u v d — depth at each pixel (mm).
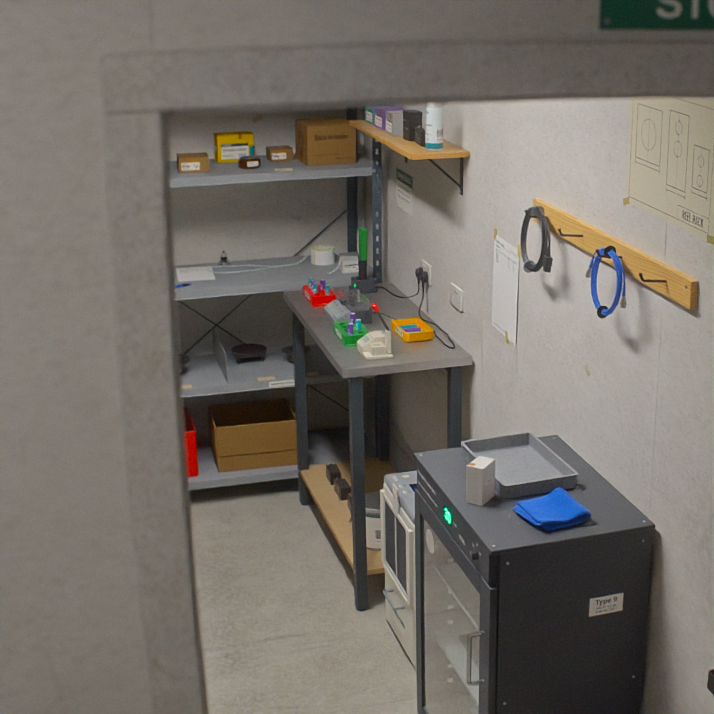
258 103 1177
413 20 1221
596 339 3305
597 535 2983
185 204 5162
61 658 1275
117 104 1129
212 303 5322
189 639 1306
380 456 5216
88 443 1223
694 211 2756
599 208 3216
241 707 3763
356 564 4294
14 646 1252
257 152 5210
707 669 2871
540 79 1271
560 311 3514
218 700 3793
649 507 3095
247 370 5170
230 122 5133
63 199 1149
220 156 5018
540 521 2979
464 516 3063
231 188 5213
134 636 1298
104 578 1268
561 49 1270
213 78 1155
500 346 3992
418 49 1217
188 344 5334
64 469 1221
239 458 5165
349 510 4754
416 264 4775
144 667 1312
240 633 4182
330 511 4750
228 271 5117
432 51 1223
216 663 3995
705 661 2878
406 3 1214
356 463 4187
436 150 4096
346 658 4059
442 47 1225
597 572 3019
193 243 5220
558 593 2996
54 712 1288
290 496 5238
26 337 1172
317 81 1191
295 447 5228
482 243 4065
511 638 2985
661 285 2898
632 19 1300
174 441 1240
